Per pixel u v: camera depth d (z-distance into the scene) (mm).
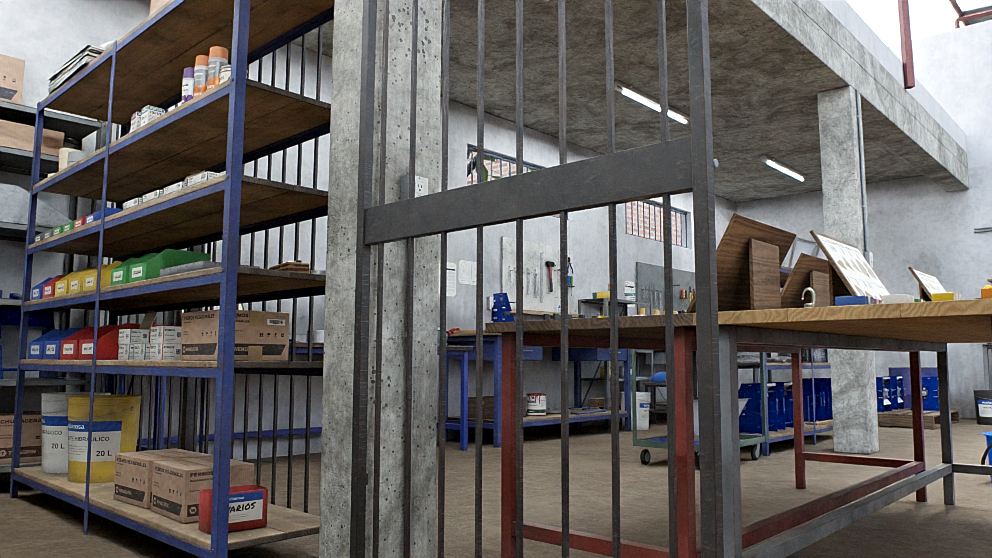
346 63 2291
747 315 1709
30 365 3397
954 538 2724
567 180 1566
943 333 2297
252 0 2598
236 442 4919
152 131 2621
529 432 7004
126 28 4572
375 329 2094
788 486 3926
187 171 3277
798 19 4821
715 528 1274
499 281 6950
